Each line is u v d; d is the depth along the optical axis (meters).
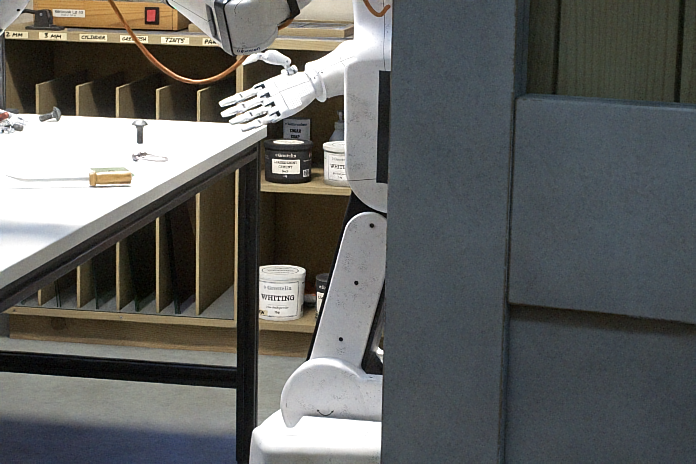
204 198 4.781
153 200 2.947
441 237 1.383
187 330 4.821
